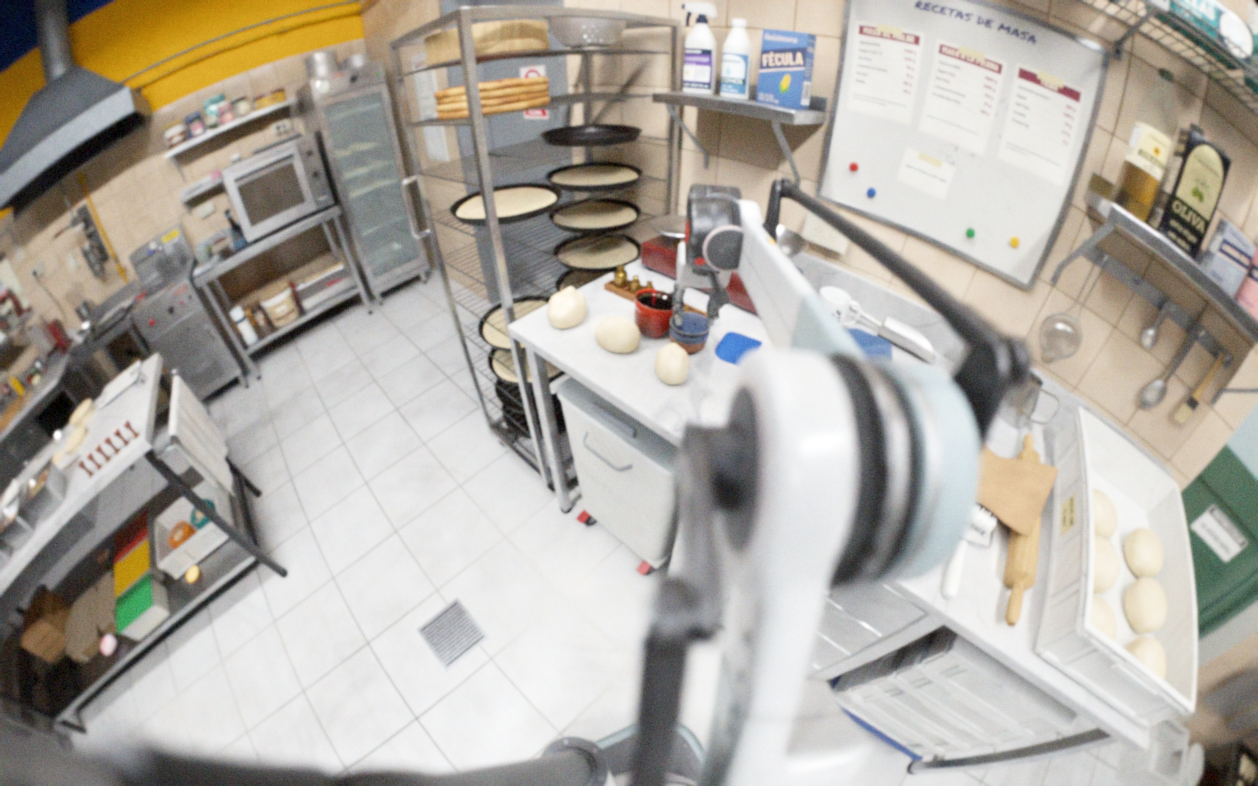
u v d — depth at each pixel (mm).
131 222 1474
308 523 1564
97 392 1341
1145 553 368
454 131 1968
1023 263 651
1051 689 337
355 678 1120
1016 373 122
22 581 399
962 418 128
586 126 1247
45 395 1005
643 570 1363
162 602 950
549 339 954
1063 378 680
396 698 1091
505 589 1406
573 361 895
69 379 1185
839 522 126
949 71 544
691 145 1149
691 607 114
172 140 1337
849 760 134
